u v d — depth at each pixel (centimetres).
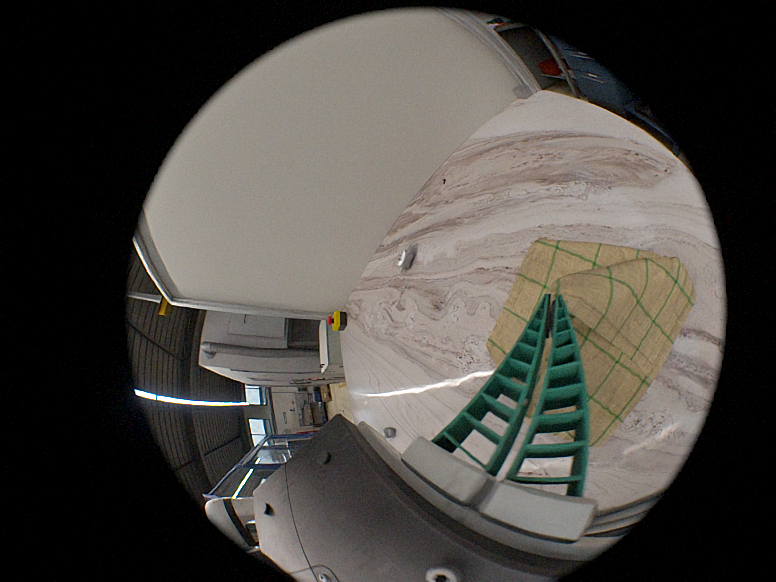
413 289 33.6
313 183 25.3
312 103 9.5
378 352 43.5
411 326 33.1
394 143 23.3
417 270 33.2
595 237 10.7
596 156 7.6
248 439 329.7
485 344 20.8
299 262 43.7
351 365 62.2
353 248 47.3
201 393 149.9
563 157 11.4
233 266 30.6
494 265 20.6
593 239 10.9
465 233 24.6
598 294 7.0
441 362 26.3
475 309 22.5
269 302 53.7
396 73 8.8
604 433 7.2
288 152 16.2
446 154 27.7
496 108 16.5
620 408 6.9
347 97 11.2
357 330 57.7
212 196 10.9
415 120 19.3
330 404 560.5
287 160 17.6
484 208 21.9
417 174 31.5
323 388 518.7
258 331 133.8
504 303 19.3
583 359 11.0
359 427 6.4
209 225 15.3
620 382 7.7
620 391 7.5
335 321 66.3
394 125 19.6
